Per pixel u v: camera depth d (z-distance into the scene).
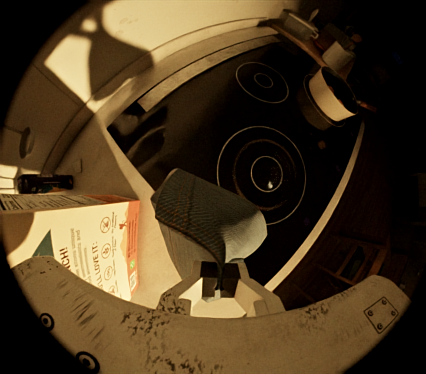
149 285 0.248
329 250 1.276
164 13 0.147
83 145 0.243
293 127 0.312
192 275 0.066
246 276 0.069
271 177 0.294
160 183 0.263
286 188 0.298
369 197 1.461
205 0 0.155
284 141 0.305
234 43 0.317
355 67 1.892
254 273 0.277
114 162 0.255
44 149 0.158
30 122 0.082
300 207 0.301
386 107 1.613
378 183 1.547
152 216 0.262
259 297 0.053
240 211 0.143
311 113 0.326
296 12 0.307
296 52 0.350
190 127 0.277
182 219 0.074
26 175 0.084
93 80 0.180
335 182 0.324
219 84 0.293
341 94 0.334
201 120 0.281
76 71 0.122
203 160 0.277
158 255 0.258
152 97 0.264
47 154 0.175
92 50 0.115
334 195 0.327
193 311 0.257
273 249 0.286
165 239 0.165
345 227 1.332
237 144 0.288
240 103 0.296
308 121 0.322
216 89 0.291
